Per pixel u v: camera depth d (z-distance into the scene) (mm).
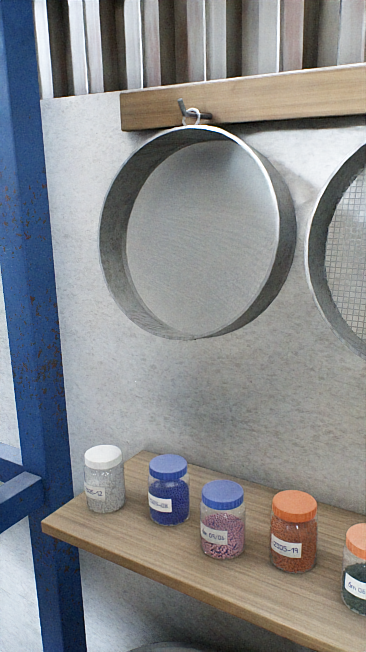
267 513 894
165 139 846
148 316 906
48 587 1175
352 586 684
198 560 792
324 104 754
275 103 789
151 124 903
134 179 906
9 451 1197
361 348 711
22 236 969
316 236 737
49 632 1212
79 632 1236
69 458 1138
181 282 881
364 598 677
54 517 898
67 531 864
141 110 907
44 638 1228
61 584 1165
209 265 854
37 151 970
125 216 935
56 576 1153
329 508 903
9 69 901
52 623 1198
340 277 750
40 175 983
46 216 1006
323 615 690
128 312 873
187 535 846
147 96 895
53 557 1140
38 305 1016
